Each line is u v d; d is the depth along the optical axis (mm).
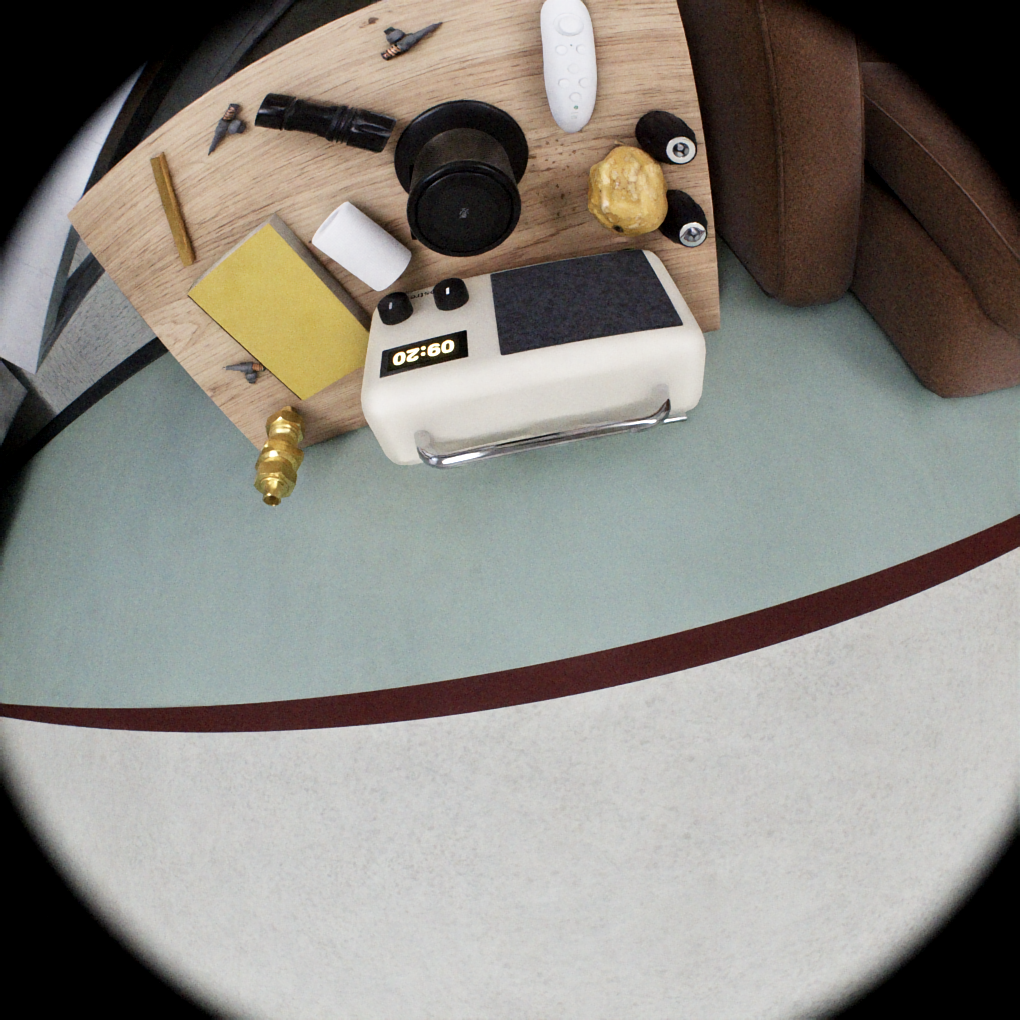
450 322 399
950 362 350
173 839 397
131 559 632
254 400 536
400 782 389
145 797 430
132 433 823
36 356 436
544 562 457
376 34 247
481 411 387
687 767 342
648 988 255
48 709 544
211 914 345
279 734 436
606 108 325
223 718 459
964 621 318
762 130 340
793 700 342
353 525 535
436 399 374
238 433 684
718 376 507
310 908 341
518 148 343
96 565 660
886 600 353
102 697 521
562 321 375
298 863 366
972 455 380
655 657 391
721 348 525
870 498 398
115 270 353
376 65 271
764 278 493
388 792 387
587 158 365
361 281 441
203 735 455
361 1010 278
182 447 723
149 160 277
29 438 1134
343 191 362
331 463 591
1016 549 322
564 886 318
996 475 361
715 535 426
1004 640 293
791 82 276
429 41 261
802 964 229
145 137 513
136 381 949
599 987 265
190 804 416
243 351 479
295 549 542
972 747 266
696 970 254
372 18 234
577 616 425
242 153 306
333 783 400
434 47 266
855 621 354
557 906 310
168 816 412
